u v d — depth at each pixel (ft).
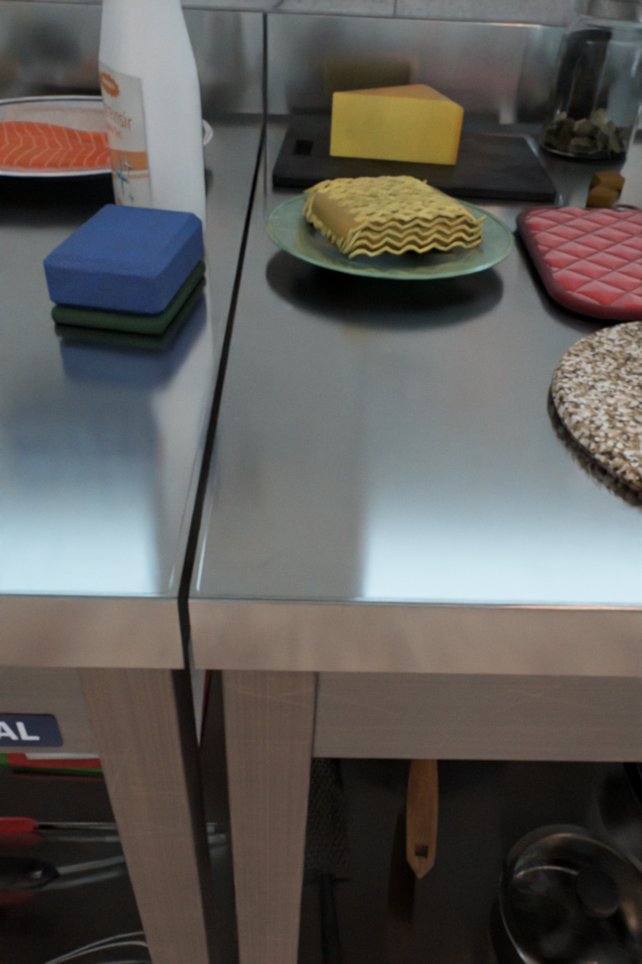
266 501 1.000
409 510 0.997
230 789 1.201
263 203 1.928
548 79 2.521
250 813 1.247
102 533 0.938
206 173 2.106
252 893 1.443
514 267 1.663
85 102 2.434
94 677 1.010
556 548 0.950
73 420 1.129
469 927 2.577
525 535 0.967
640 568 0.928
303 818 1.261
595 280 1.530
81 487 1.007
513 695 1.089
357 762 3.046
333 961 2.417
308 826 2.811
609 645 0.915
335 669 0.941
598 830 2.864
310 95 2.545
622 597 0.888
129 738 1.104
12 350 1.287
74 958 2.455
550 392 1.249
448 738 1.158
